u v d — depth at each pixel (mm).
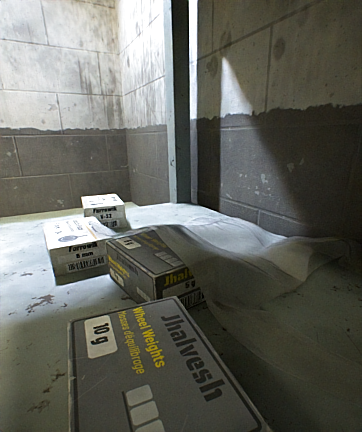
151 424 131
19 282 379
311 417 192
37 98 1185
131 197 1515
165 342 184
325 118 447
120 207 593
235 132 651
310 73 456
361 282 368
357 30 384
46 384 221
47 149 1260
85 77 1246
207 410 137
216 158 739
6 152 1189
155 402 142
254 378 224
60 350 256
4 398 210
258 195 620
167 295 289
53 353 252
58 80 1201
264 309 314
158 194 1154
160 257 316
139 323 203
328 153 454
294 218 541
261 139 581
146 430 128
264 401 204
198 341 184
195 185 865
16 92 1145
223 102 670
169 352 175
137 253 327
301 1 449
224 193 735
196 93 767
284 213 562
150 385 152
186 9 671
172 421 132
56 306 324
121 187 1479
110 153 1399
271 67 524
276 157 554
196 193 868
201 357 171
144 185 1289
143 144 1206
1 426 190
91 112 1301
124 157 1439
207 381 154
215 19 641
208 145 761
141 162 1270
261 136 580
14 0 1061
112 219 594
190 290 308
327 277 383
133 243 358
